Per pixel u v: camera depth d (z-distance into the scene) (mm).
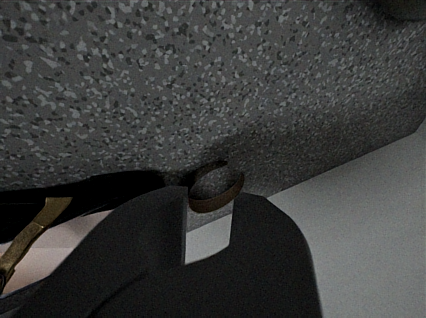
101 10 88
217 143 166
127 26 94
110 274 54
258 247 68
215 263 60
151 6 92
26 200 143
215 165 175
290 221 89
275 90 149
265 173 223
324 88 163
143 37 99
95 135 126
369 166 265
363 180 256
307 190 263
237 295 51
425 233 210
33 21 83
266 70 135
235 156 186
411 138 276
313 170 256
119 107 119
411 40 159
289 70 141
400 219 222
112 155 141
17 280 143
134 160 150
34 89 99
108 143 133
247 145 181
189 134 150
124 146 139
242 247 67
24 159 122
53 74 98
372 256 207
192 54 112
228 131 161
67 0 82
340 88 170
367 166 265
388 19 138
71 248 156
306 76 149
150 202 94
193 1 96
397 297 185
